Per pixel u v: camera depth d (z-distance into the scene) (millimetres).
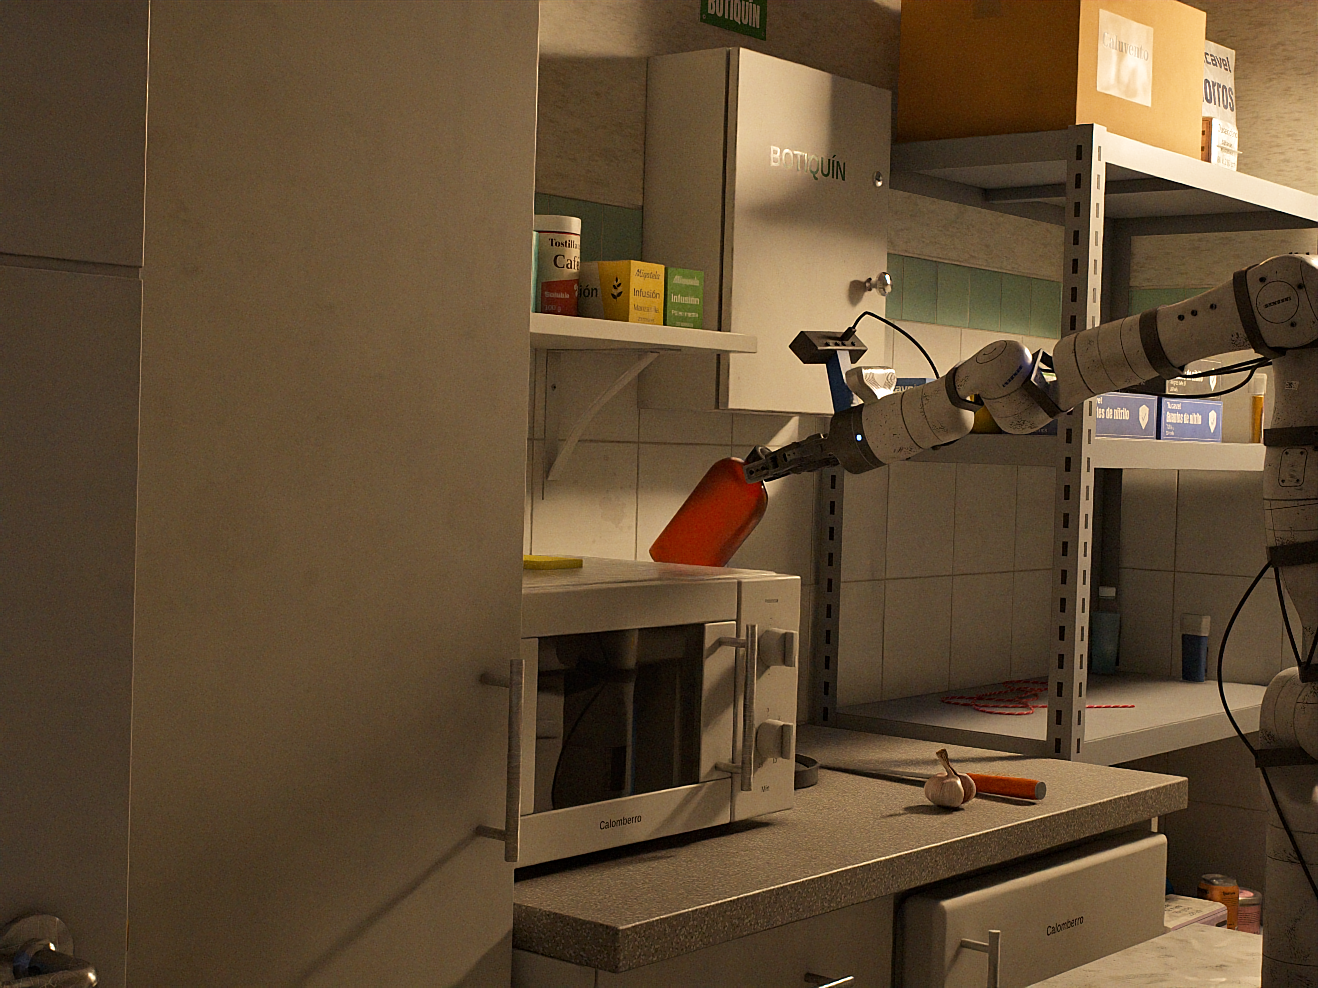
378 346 1555
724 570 2146
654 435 2628
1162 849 2469
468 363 1633
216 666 1445
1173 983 2035
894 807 2247
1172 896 3189
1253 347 1944
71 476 1032
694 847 1991
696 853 1963
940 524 3199
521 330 1680
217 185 1428
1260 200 3077
